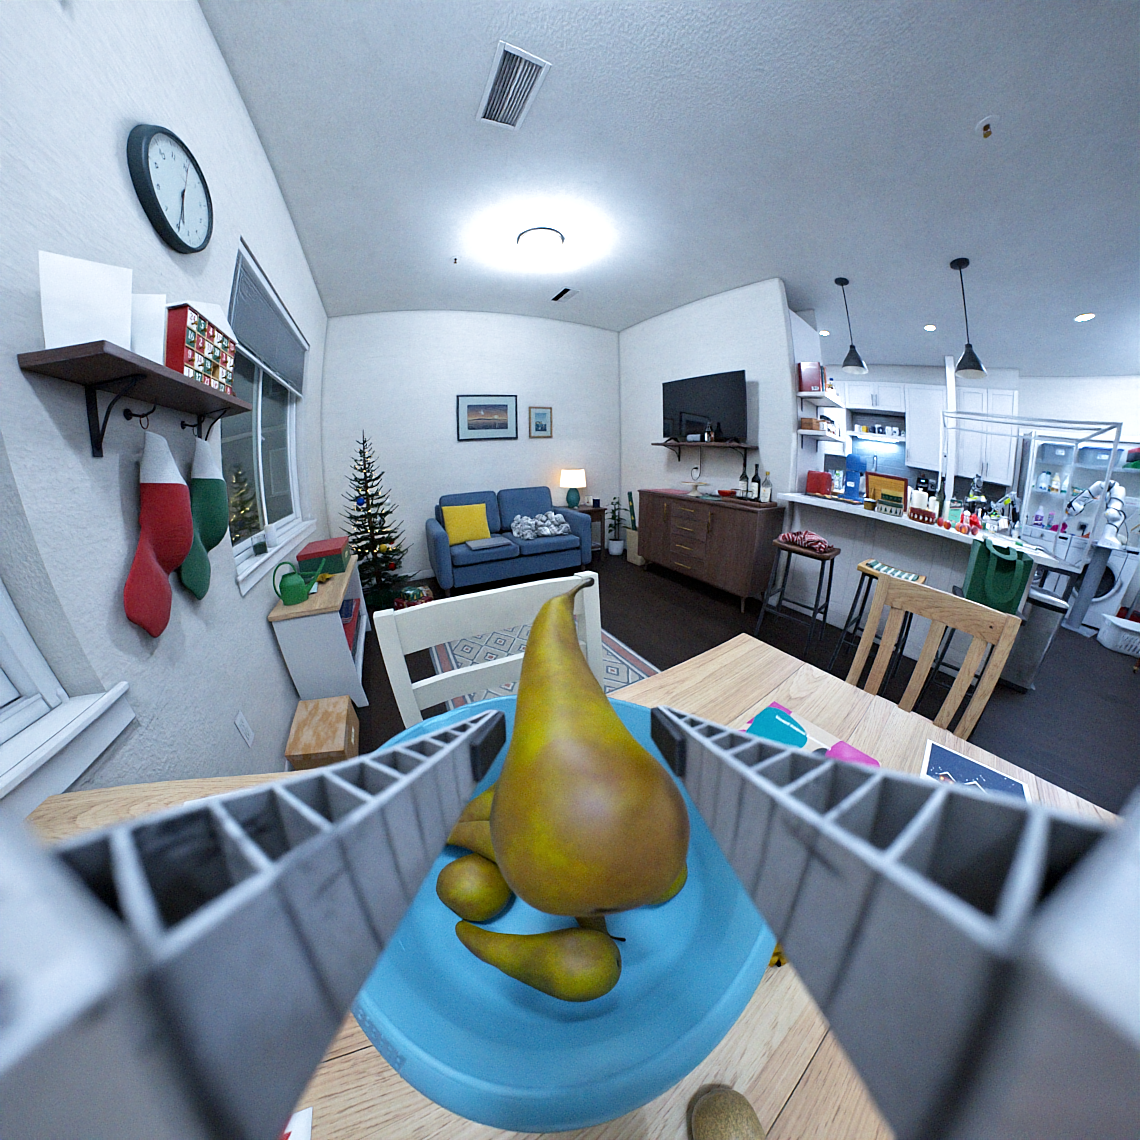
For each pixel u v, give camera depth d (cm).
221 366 52.5
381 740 121.0
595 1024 7.3
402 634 49.6
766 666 54.2
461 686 56.9
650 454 355.5
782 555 238.4
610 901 5.4
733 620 230.8
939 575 130.3
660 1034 5.0
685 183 94.9
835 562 204.3
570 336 330.8
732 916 11.4
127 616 27.1
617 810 6.6
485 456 325.9
